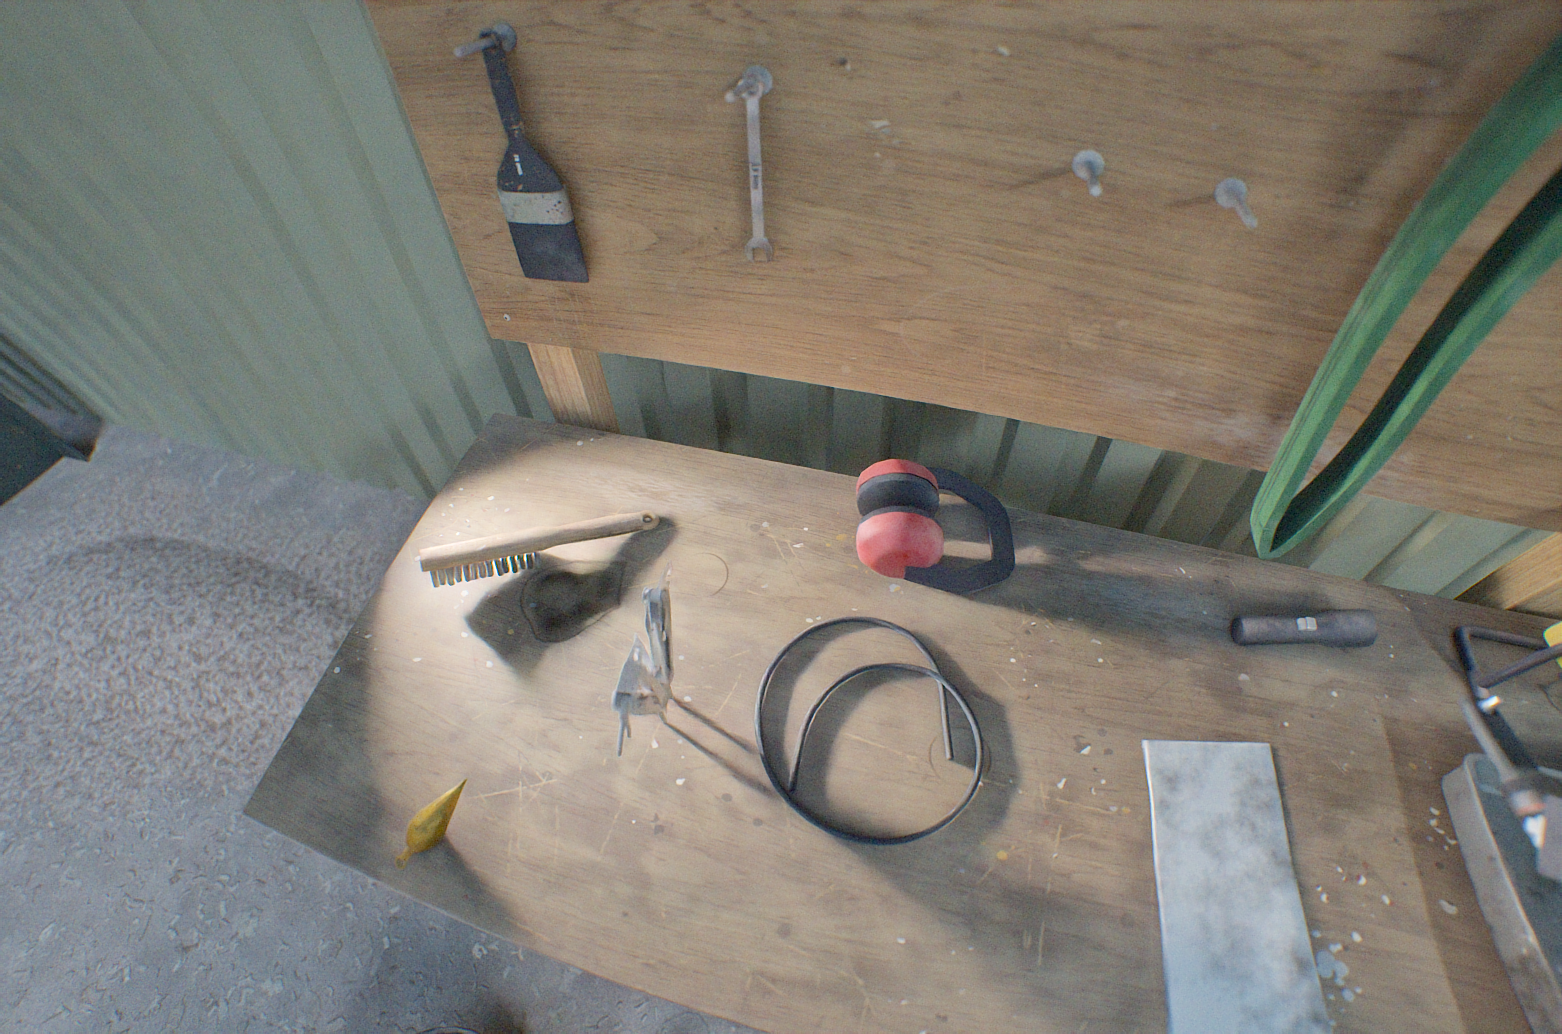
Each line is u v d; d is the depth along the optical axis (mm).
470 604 805
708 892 610
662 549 843
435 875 617
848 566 819
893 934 581
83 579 1823
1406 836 591
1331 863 583
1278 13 398
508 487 913
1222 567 795
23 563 1958
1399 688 685
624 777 678
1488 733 483
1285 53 413
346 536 1973
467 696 733
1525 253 394
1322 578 778
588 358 954
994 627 764
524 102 605
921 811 648
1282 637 705
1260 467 699
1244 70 429
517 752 695
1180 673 717
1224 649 730
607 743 700
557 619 789
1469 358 530
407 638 778
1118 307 613
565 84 582
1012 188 558
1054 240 583
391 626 789
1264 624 708
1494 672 653
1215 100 450
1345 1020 507
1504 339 509
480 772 681
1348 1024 505
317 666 1667
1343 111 427
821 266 675
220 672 1628
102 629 1692
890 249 639
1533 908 548
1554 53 345
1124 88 466
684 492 895
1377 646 718
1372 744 649
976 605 781
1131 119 482
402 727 711
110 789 1500
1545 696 668
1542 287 473
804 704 720
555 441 960
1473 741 643
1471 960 528
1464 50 386
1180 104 461
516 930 588
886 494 789
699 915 597
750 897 606
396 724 713
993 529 819
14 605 1845
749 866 623
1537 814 438
